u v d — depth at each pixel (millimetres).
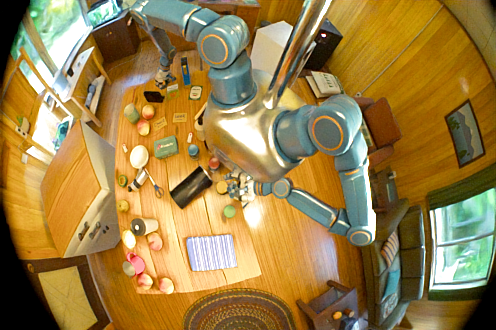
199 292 984
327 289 1249
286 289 1185
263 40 1196
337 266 1387
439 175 919
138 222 429
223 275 581
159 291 443
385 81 1572
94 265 626
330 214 414
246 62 393
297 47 283
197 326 789
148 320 628
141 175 601
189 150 685
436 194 908
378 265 1085
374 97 1819
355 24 1729
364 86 1949
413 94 1198
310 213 437
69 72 582
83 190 433
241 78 380
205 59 341
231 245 643
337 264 1397
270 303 1084
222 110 433
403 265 1059
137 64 1655
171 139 709
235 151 448
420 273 765
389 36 1276
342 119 263
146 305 717
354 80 2108
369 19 1460
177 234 599
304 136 362
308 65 2365
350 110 281
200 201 692
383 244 1178
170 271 512
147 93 713
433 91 906
